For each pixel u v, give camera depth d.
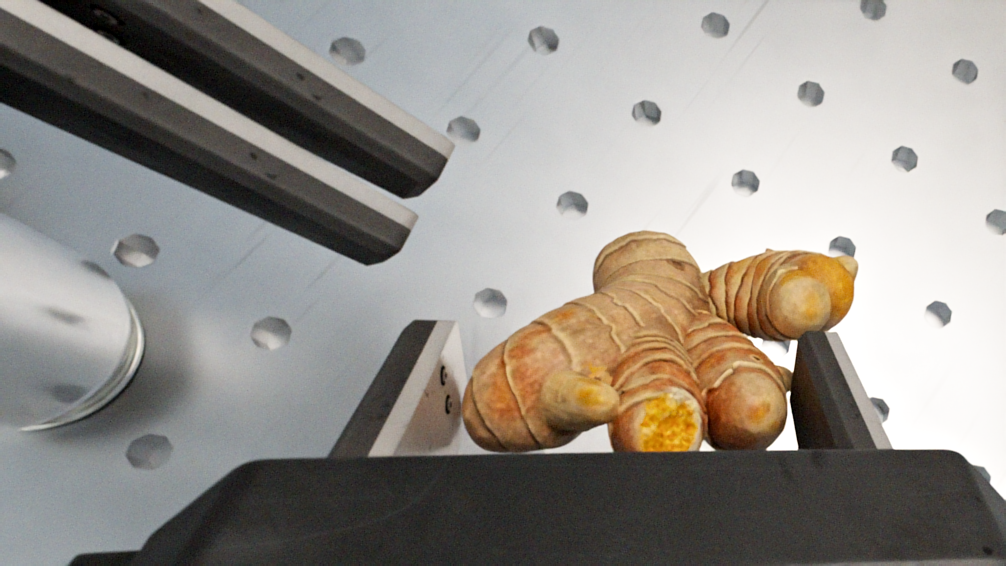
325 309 0.324
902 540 0.104
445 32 0.355
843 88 0.376
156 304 0.317
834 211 0.363
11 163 0.332
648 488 0.106
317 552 0.092
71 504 0.300
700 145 0.361
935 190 0.372
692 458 0.112
